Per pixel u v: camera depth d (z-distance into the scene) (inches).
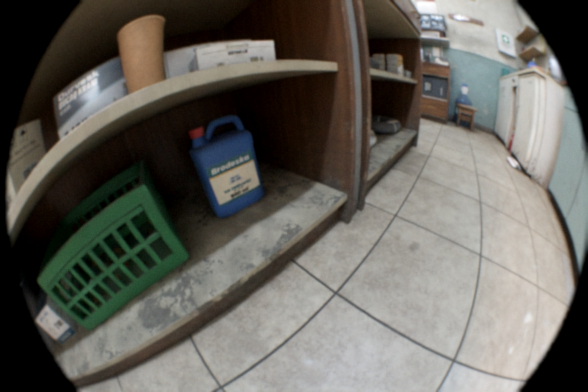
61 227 7.15
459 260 13.76
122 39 3.71
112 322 7.03
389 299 12.92
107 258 12.70
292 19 11.95
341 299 13.87
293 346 10.89
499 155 34.24
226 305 13.55
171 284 11.42
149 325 8.04
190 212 19.63
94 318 5.70
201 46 10.25
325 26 10.64
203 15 12.51
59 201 9.01
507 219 15.23
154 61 6.02
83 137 3.36
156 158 21.20
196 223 17.77
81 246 5.60
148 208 9.78
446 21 40.29
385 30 24.02
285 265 17.65
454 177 26.74
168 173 23.39
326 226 20.79
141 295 10.12
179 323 9.01
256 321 12.87
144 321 8.20
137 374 5.95
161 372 7.31
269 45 9.69
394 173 30.00
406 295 12.77
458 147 39.36
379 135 35.21
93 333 4.98
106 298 8.44
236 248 14.49
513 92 24.58
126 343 6.04
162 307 9.56
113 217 7.73
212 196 16.31
